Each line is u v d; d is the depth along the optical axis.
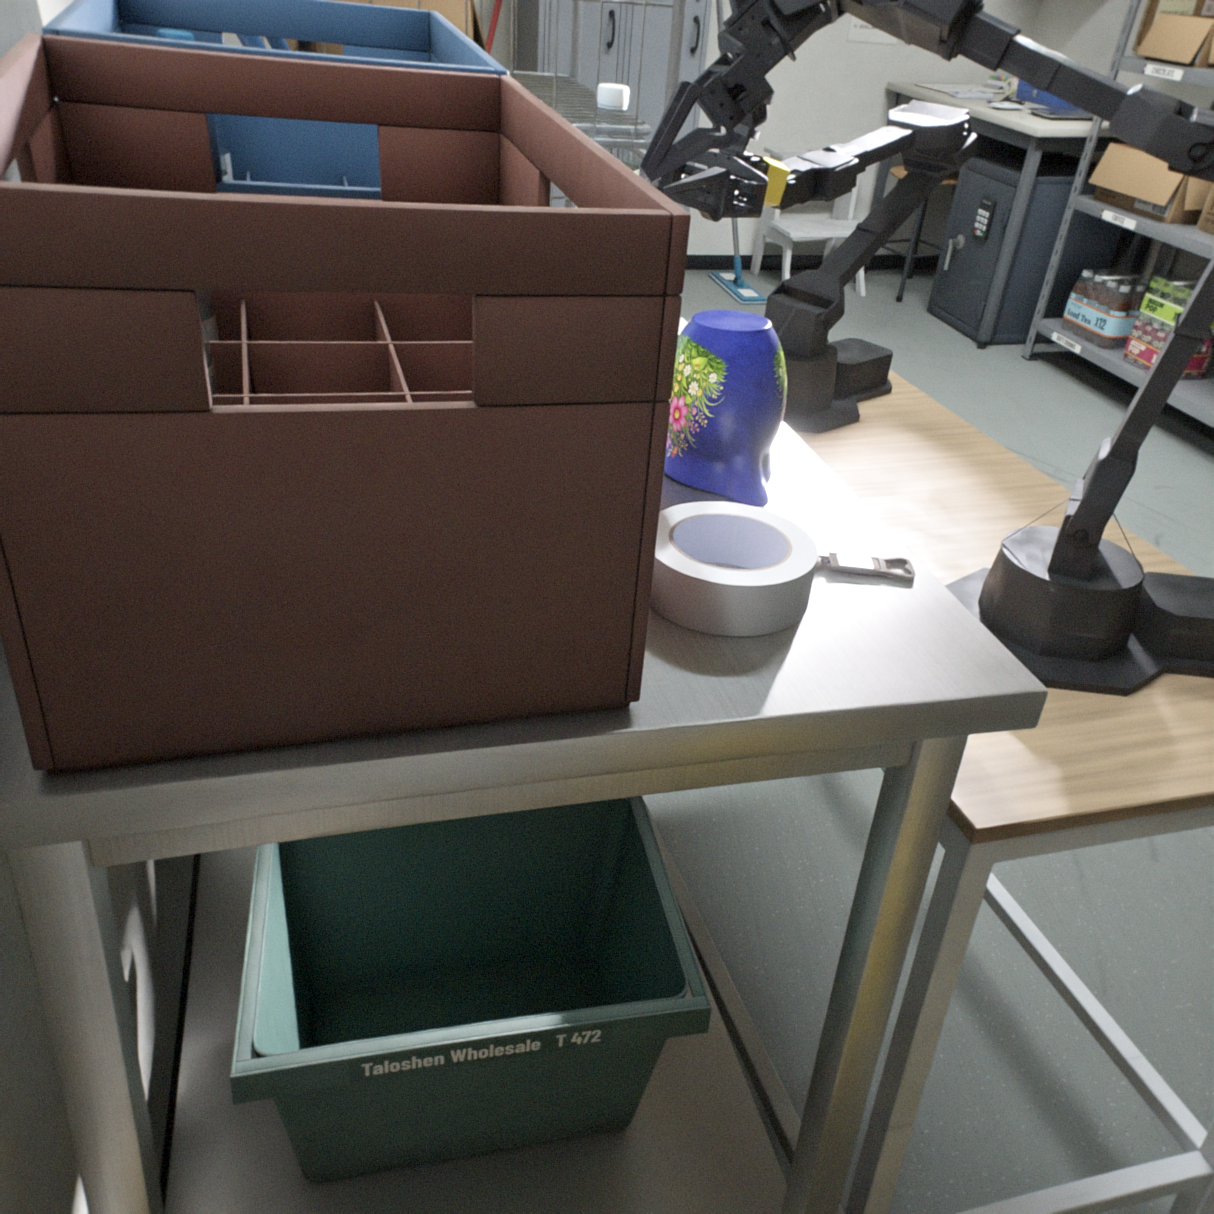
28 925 0.608
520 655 0.586
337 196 0.851
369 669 0.565
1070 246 4.105
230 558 0.513
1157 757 0.937
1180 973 1.673
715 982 1.409
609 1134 1.134
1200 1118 1.476
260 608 0.530
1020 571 1.032
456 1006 1.241
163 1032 1.287
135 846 0.608
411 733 0.597
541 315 0.494
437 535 0.536
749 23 0.922
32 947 0.616
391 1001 1.241
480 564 0.551
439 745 0.590
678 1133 1.141
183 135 0.771
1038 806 0.870
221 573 0.516
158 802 0.555
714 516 0.766
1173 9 4.024
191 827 0.611
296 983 1.154
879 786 1.970
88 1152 0.707
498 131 0.857
